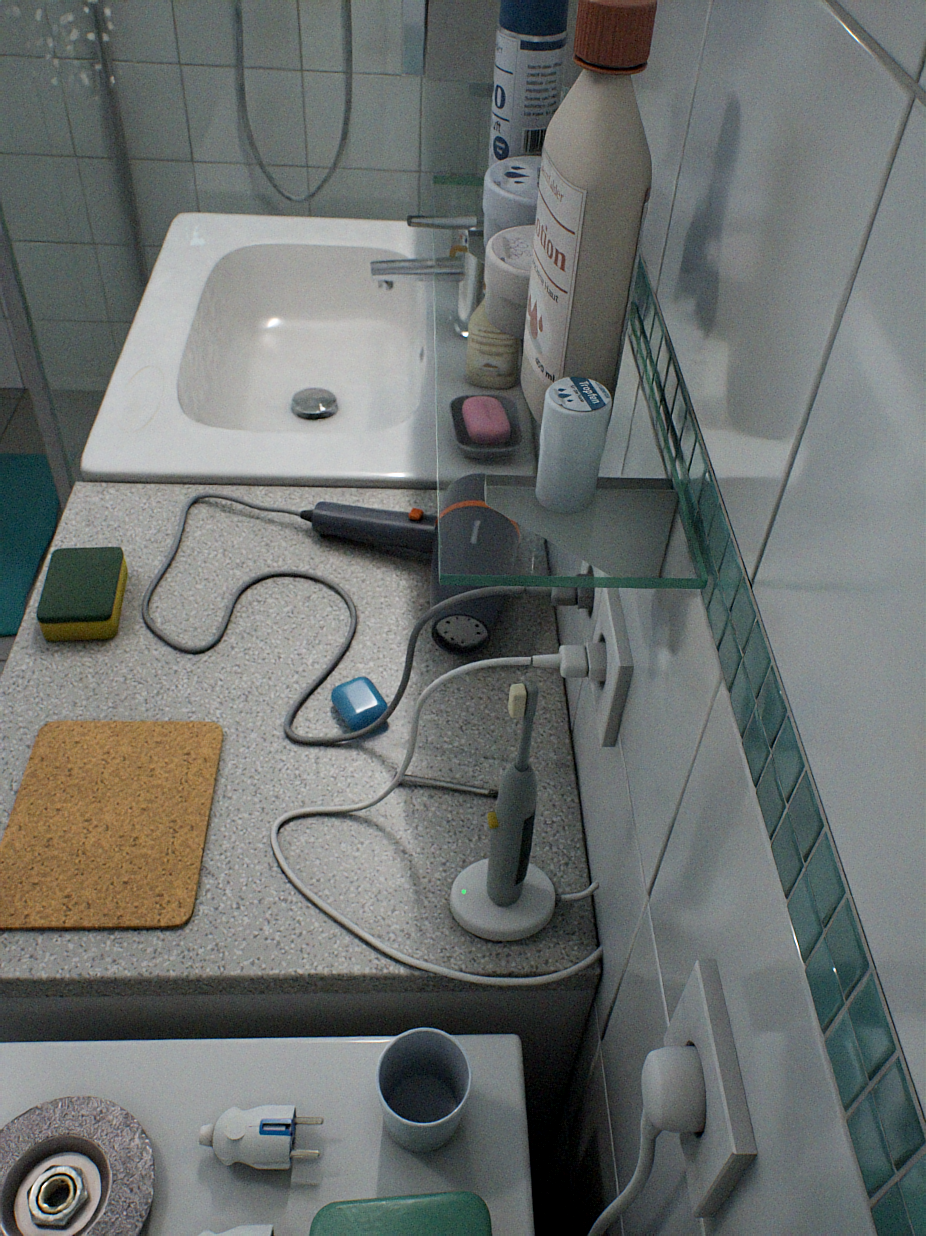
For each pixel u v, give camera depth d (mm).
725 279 489
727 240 487
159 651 954
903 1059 308
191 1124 677
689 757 540
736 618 466
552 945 771
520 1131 687
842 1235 346
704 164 527
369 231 1561
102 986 740
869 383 335
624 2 446
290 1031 809
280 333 1567
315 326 1578
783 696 410
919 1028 297
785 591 406
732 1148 430
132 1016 779
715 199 507
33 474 2468
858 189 345
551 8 687
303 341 1562
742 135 467
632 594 681
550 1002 793
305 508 1111
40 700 905
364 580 1038
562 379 504
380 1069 654
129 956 745
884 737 321
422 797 858
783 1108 401
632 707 676
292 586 1025
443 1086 702
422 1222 578
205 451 1152
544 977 747
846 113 355
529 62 707
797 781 394
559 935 777
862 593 338
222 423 1395
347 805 848
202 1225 637
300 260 1541
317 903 779
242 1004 773
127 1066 701
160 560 1040
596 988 786
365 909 783
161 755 866
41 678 923
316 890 791
